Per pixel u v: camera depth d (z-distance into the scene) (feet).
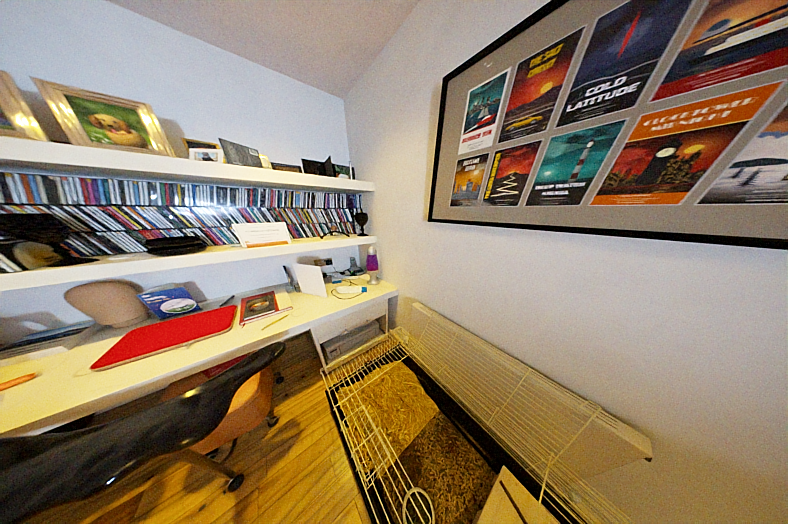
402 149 2.481
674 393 1.191
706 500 1.222
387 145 2.701
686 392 1.150
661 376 1.214
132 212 2.090
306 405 3.109
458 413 2.733
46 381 1.702
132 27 1.868
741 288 0.909
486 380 2.233
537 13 1.103
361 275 4.509
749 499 1.082
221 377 1.688
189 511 2.013
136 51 1.933
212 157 2.055
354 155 3.563
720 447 1.109
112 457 1.162
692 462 1.220
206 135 2.467
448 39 1.622
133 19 1.855
